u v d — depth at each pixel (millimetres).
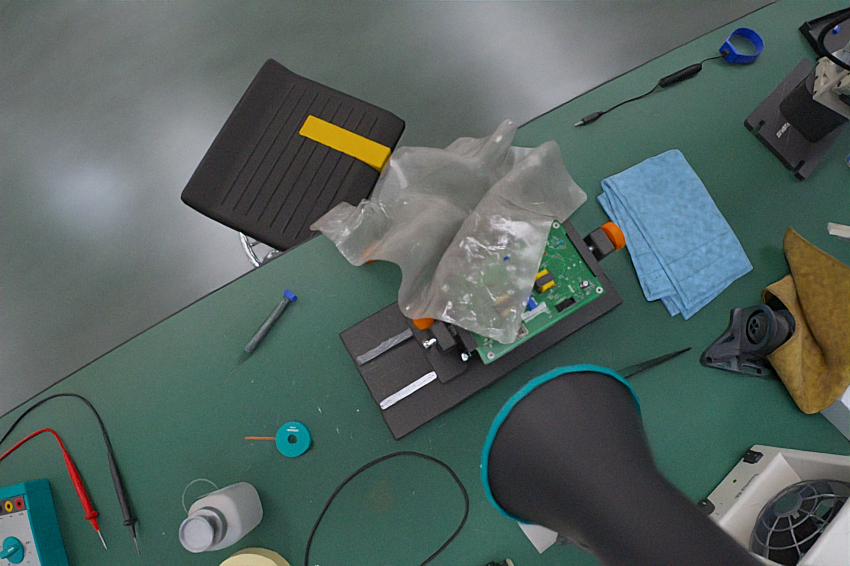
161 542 534
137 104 1530
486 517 546
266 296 606
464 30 1599
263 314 600
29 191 1455
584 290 512
